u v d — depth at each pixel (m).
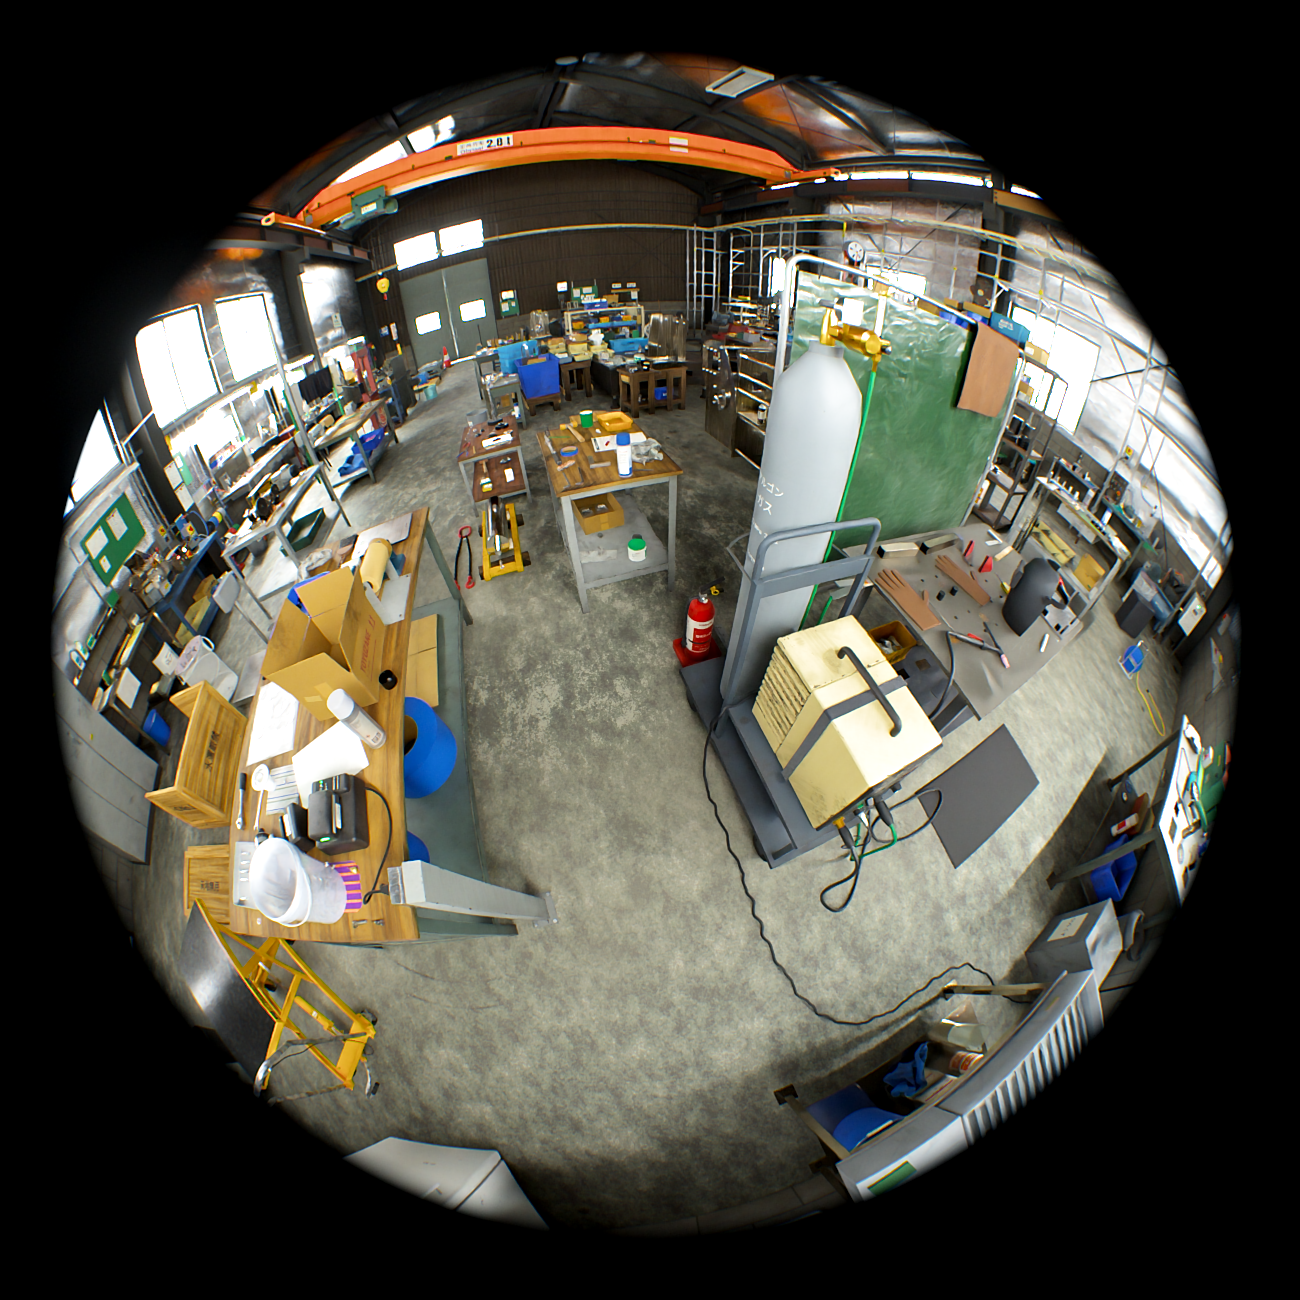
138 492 1.396
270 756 0.875
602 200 7.270
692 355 4.935
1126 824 0.856
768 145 3.456
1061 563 2.383
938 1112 0.261
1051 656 1.043
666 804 1.640
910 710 0.919
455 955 1.183
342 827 0.712
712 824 1.574
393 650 1.145
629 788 1.691
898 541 1.463
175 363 1.363
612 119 3.462
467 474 3.759
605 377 4.666
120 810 0.783
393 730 0.960
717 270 10.011
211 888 1.016
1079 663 1.961
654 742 1.832
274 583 2.415
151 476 1.570
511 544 2.595
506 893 0.992
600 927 1.306
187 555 2.024
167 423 1.651
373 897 0.666
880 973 1.066
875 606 2.362
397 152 2.250
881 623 2.267
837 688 0.976
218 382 2.477
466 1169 0.354
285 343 3.944
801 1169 0.446
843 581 1.265
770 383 3.166
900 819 1.500
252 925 0.522
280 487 2.410
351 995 0.952
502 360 4.929
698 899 1.373
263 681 1.066
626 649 2.186
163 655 1.728
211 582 2.614
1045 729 1.667
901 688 0.965
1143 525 2.148
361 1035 0.720
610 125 3.670
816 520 0.944
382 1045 0.821
